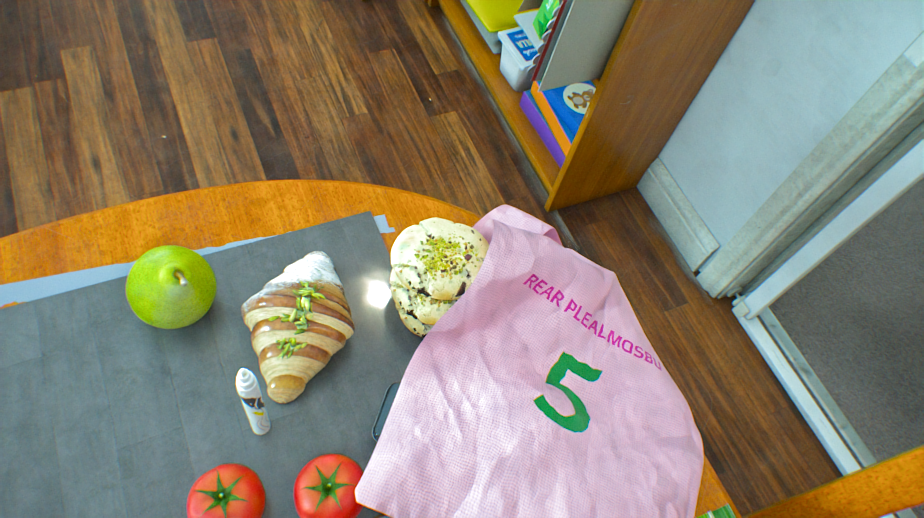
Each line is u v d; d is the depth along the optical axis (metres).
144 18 1.851
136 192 1.566
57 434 0.573
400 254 0.617
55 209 1.514
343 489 0.537
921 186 1.932
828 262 1.743
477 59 1.843
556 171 1.677
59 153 1.591
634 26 1.207
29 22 1.786
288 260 0.688
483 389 0.609
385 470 0.545
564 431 0.600
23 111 1.638
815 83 1.230
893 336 1.652
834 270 1.732
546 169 1.675
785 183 1.330
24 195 1.522
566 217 1.701
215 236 0.693
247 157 1.660
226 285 0.664
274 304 0.594
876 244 1.797
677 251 1.695
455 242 0.628
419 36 1.966
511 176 1.745
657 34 1.256
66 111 1.656
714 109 1.476
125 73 1.743
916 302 1.716
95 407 0.588
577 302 0.664
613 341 0.682
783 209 1.354
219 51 1.827
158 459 0.573
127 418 0.587
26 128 1.614
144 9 1.868
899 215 1.862
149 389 0.602
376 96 1.823
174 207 0.703
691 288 1.643
